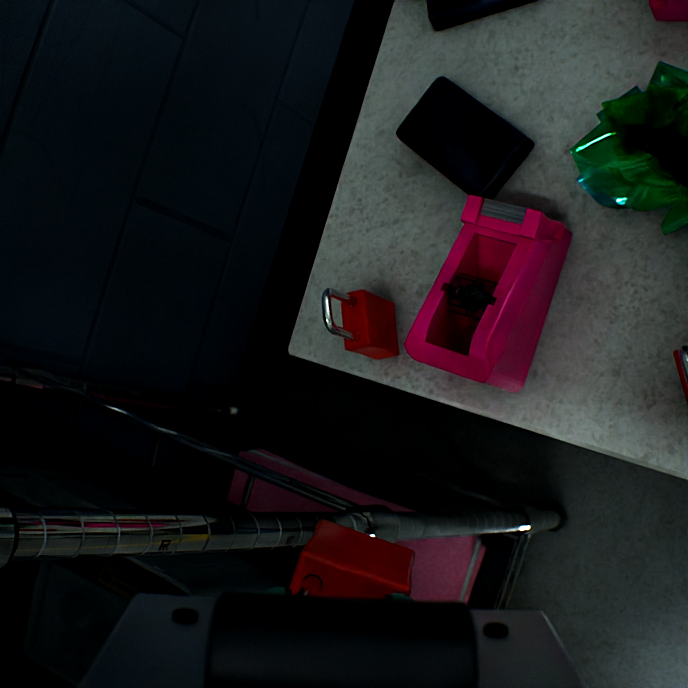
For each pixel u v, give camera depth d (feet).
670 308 1.777
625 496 3.710
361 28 4.484
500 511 3.188
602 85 1.921
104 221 3.423
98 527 1.457
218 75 3.743
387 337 2.015
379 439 4.315
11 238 3.076
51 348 3.351
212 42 3.662
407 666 0.566
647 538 3.634
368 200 2.164
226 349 4.243
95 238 3.406
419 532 2.536
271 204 4.261
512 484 3.961
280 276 4.431
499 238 1.814
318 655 0.569
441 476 4.131
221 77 3.761
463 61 2.100
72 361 3.456
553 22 2.002
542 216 1.774
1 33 2.824
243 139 3.980
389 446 4.284
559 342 1.880
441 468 4.138
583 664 3.668
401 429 4.268
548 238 1.833
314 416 4.509
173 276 3.823
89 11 3.100
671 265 1.789
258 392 4.509
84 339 3.482
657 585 3.579
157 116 3.515
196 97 3.669
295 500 3.731
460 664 0.568
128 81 3.343
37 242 3.177
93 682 0.575
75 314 3.413
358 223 2.167
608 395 1.811
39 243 3.186
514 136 1.948
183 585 2.017
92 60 3.173
